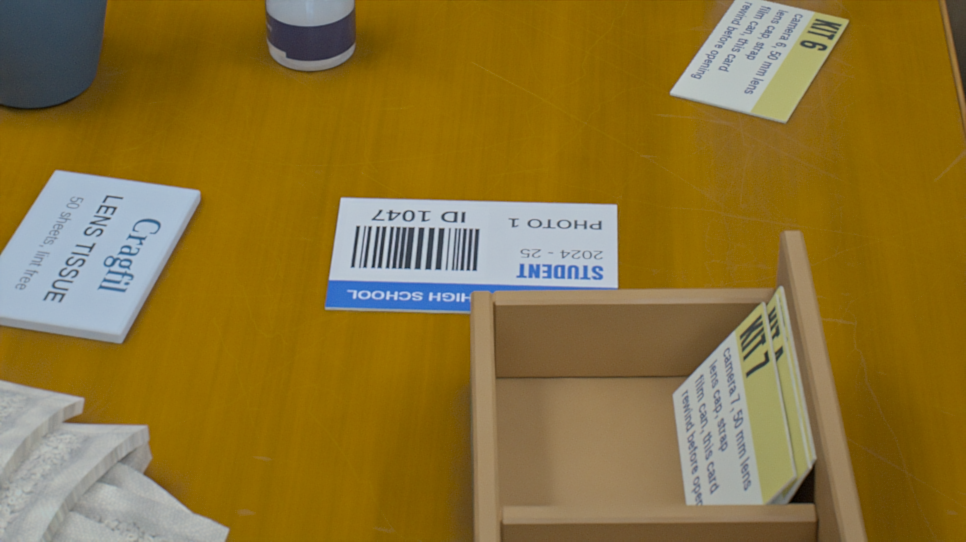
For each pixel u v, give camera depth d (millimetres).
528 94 823
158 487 640
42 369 706
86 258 743
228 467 670
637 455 664
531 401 683
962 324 719
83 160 793
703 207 769
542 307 677
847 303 728
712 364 673
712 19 861
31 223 758
